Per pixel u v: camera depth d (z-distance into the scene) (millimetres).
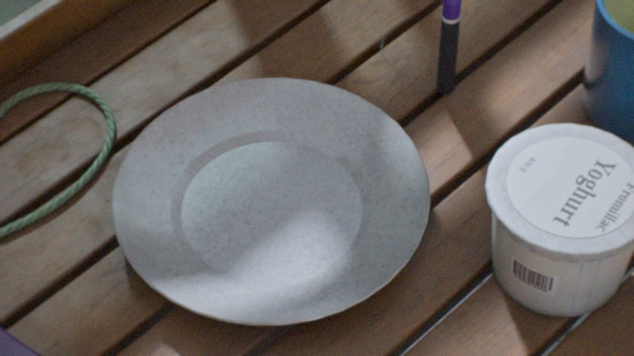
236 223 899
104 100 969
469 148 943
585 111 958
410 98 973
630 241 797
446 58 947
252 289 859
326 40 1010
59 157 943
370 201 904
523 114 962
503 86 979
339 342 846
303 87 952
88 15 1009
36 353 817
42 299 878
